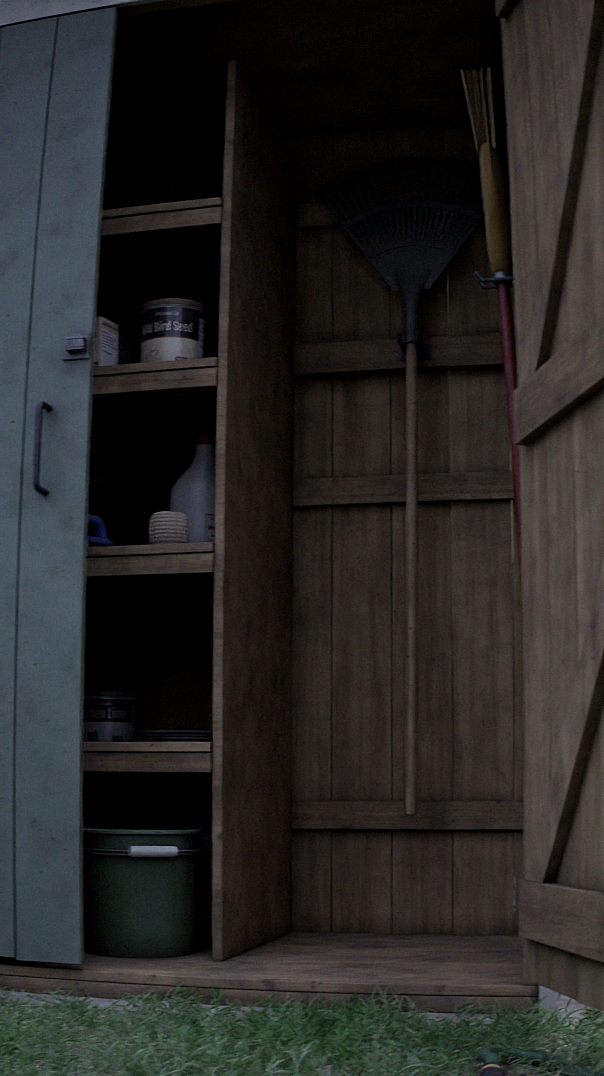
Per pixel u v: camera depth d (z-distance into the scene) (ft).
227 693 8.475
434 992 7.271
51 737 7.771
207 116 10.346
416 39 9.361
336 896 9.956
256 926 8.998
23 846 7.749
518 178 7.287
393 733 9.981
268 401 9.546
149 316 8.921
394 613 10.058
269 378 9.580
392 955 8.572
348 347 10.174
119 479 10.573
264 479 9.415
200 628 10.340
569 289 6.515
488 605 9.924
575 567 6.446
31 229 8.100
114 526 10.080
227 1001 7.321
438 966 8.020
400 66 9.674
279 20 9.213
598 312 6.132
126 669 10.422
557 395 6.513
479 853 9.778
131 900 8.313
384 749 9.983
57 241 8.061
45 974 7.716
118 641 10.455
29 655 7.843
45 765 7.764
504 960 8.255
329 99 10.100
